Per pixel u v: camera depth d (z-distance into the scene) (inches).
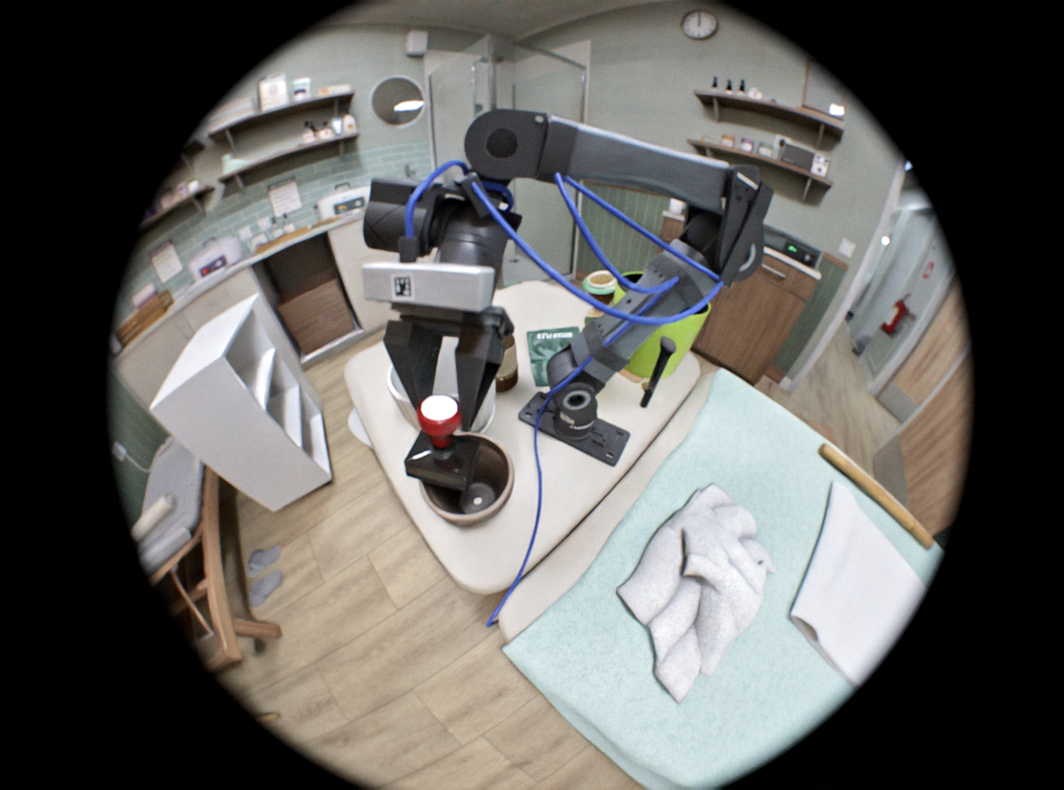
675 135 43.54
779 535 11.52
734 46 17.72
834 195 25.70
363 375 21.36
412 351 7.89
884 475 30.48
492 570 11.60
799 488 13.56
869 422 47.35
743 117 29.67
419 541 32.78
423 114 51.19
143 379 18.89
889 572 6.64
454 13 25.70
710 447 16.48
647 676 7.46
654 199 58.86
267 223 40.75
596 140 5.72
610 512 13.90
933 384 30.94
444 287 5.78
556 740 14.74
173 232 19.70
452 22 29.87
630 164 6.26
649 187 7.18
